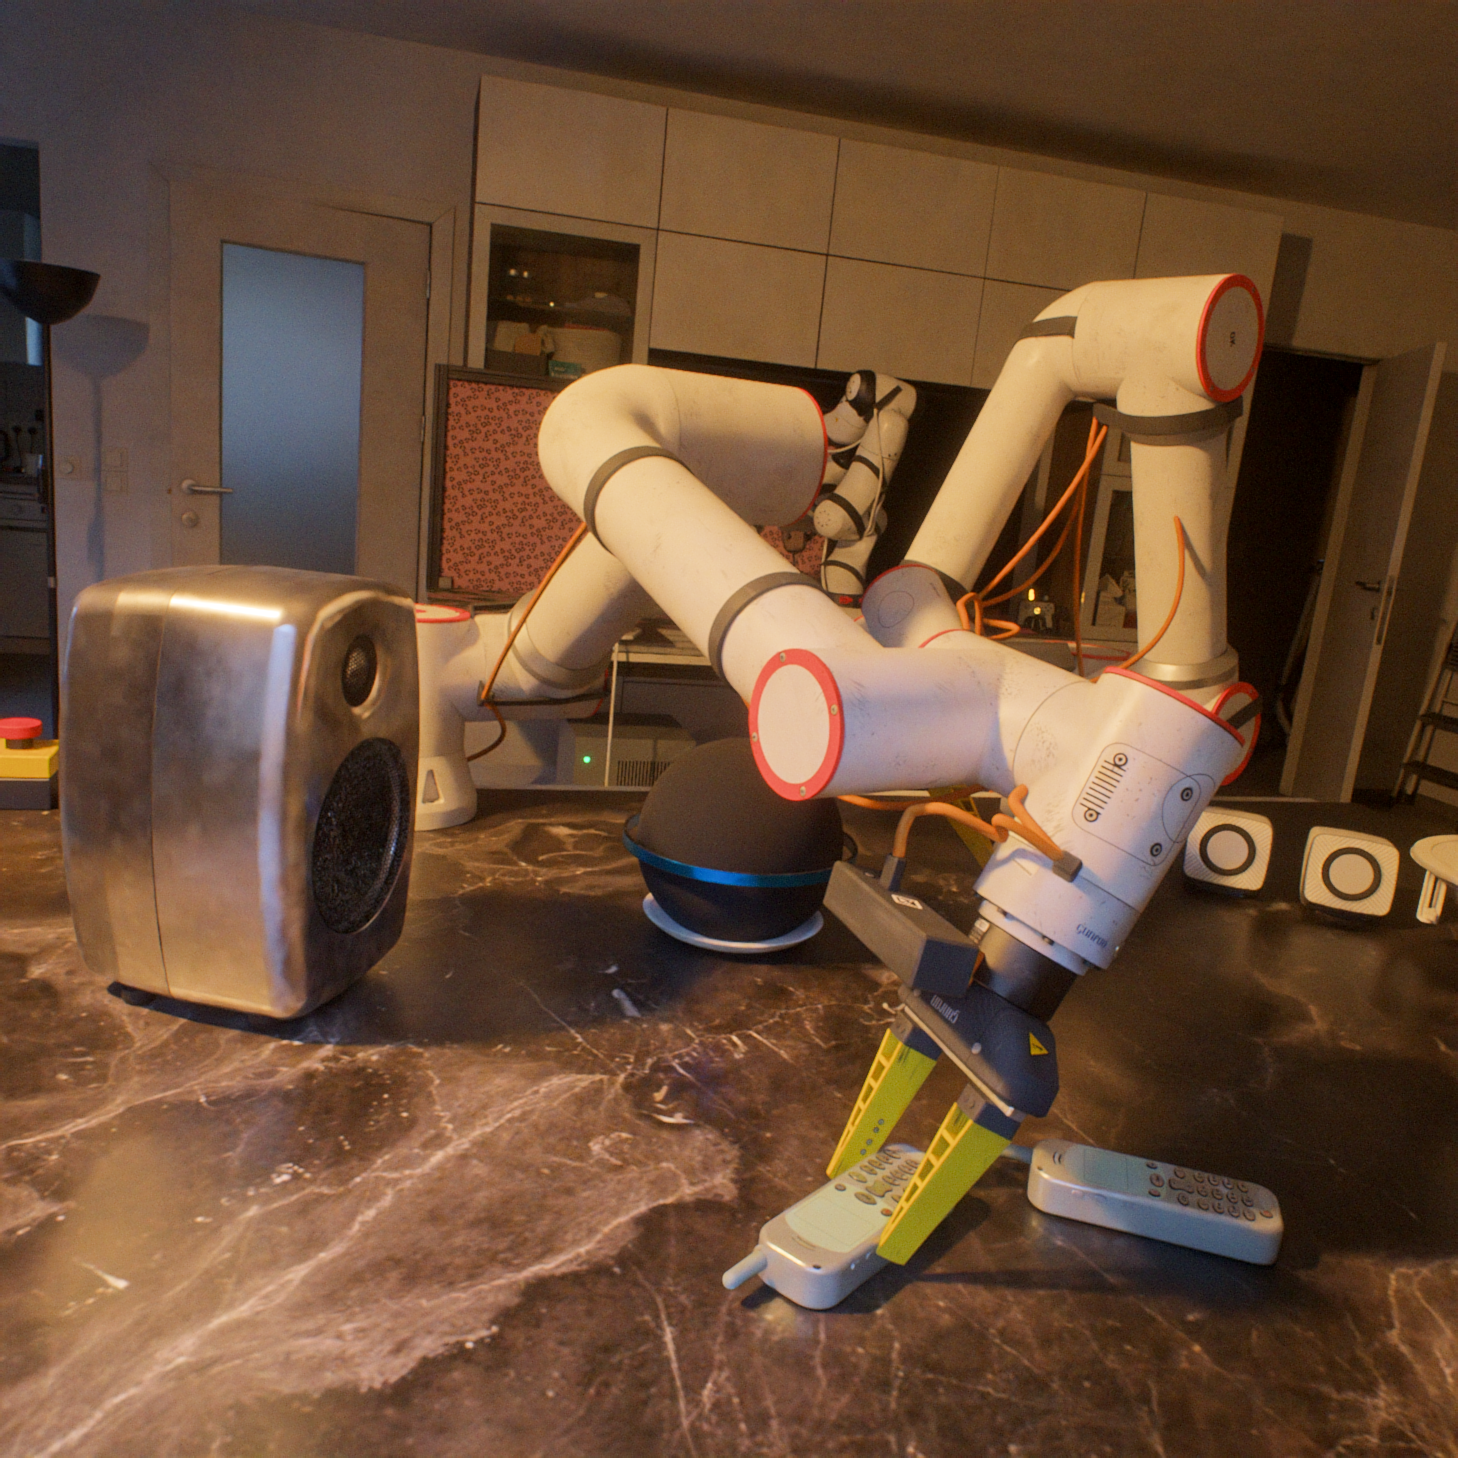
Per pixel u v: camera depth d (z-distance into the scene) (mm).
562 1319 556
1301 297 5170
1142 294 1175
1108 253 4466
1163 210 4481
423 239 4254
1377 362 5380
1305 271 5146
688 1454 488
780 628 665
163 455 4198
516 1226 619
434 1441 482
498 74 4199
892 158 4190
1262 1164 749
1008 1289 608
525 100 3859
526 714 1299
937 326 4367
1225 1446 519
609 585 1112
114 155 3970
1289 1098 837
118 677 738
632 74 4227
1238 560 6774
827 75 4035
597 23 3757
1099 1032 912
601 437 840
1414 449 4734
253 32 3988
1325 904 1219
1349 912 1216
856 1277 591
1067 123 4299
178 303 3966
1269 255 4631
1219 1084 848
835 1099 776
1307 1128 798
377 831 852
